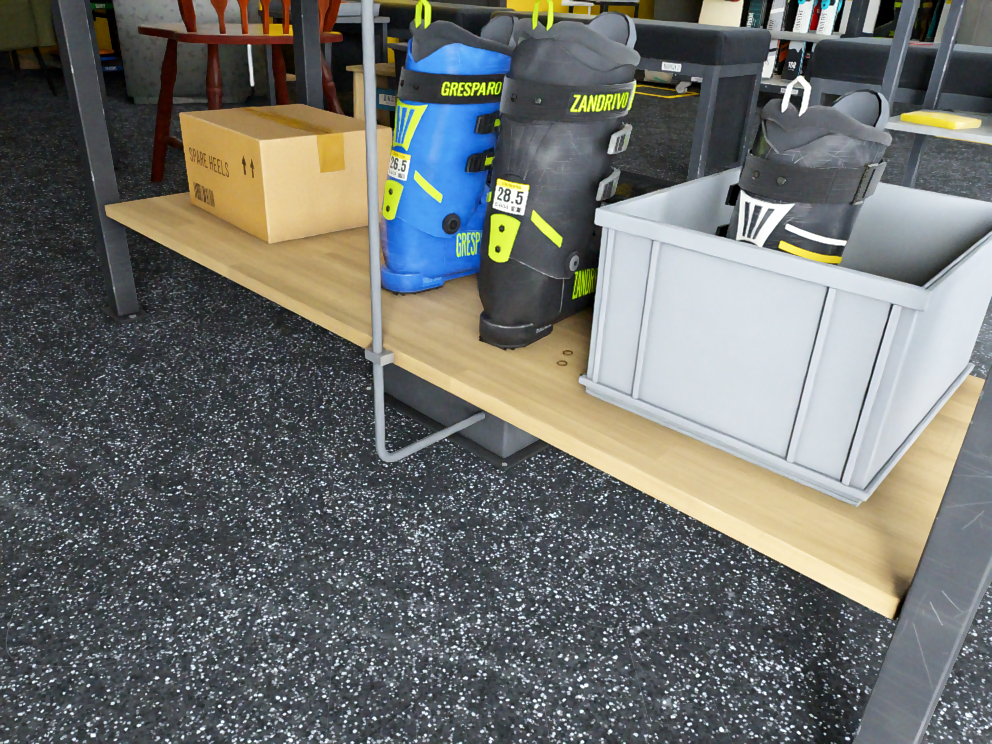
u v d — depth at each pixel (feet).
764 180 2.381
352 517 3.221
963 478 1.650
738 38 8.162
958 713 2.470
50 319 4.843
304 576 2.897
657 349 2.477
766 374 2.253
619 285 2.497
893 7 20.961
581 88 2.692
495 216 2.883
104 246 4.679
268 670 2.503
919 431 2.474
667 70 8.456
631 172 8.918
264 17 6.661
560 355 3.008
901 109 15.629
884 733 1.972
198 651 2.560
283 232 4.077
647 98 15.447
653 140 11.314
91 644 2.566
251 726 2.316
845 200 2.355
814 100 7.481
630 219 2.369
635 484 2.345
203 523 3.145
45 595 2.754
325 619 2.710
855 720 2.429
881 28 19.673
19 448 3.565
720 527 2.174
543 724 2.366
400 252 3.408
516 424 2.636
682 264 2.322
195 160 4.455
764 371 2.254
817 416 2.189
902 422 2.289
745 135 9.093
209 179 4.378
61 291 5.255
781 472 2.322
